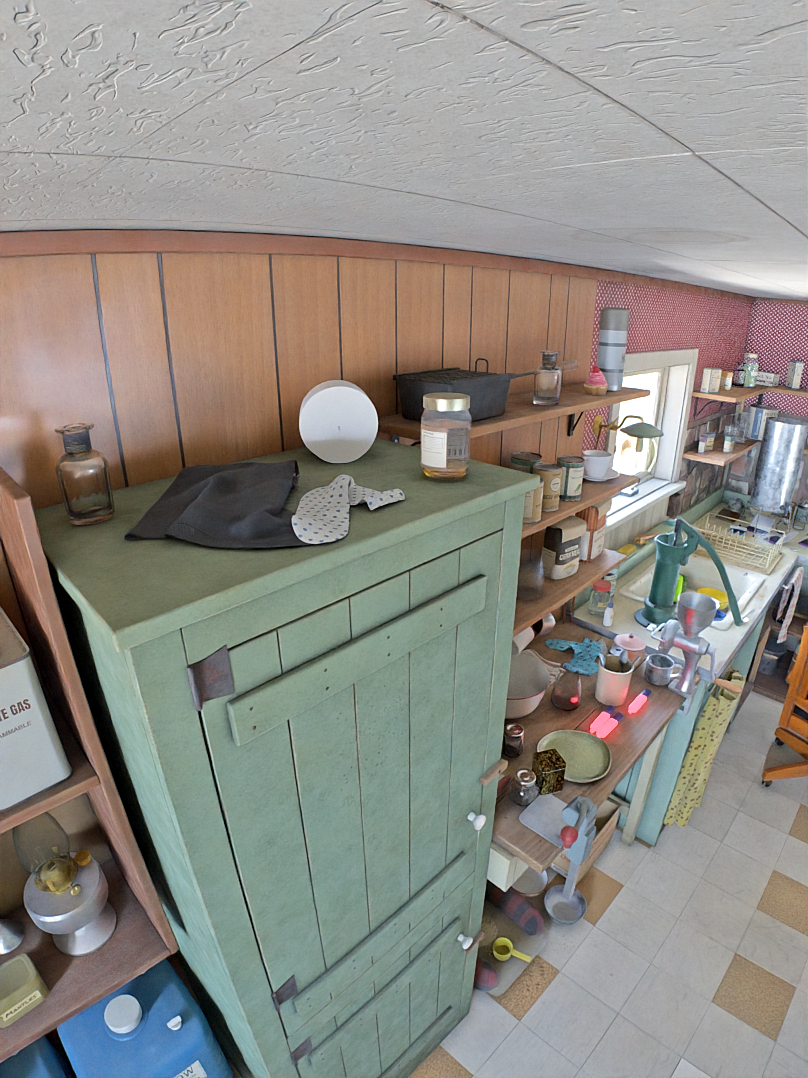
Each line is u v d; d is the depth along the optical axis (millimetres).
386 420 1192
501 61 257
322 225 856
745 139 346
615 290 1815
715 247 975
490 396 1180
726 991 1614
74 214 612
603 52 237
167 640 542
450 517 780
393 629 770
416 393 1147
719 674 1854
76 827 954
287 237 942
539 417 1279
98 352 794
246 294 935
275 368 1019
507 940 1769
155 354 856
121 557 629
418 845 1025
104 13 185
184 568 603
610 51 235
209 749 618
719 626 2057
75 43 206
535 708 1636
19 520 555
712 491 3274
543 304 1547
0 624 674
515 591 1004
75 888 804
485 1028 1573
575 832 1096
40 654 776
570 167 475
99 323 782
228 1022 1013
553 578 1751
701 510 3137
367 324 1138
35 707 632
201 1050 951
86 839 975
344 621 715
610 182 524
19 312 700
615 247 1100
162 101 292
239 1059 1190
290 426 1079
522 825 1307
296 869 787
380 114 344
